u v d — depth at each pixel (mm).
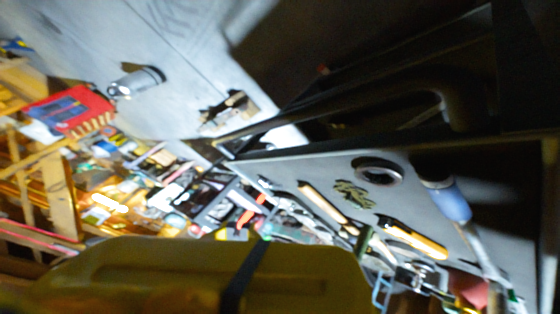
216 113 1823
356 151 250
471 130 169
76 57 2177
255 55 1077
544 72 180
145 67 1600
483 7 457
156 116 2632
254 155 453
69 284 107
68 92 2454
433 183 218
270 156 392
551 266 270
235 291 96
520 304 471
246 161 459
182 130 2638
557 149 145
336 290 110
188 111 2056
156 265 128
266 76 1169
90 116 2568
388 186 279
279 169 449
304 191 436
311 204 559
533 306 458
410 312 3010
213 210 2716
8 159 5619
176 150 3743
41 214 4474
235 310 91
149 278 119
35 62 3031
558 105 146
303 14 800
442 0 597
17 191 5170
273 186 576
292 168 413
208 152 2944
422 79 153
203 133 2389
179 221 4051
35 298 94
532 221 235
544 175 168
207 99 1686
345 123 587
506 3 374
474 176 218
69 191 4706
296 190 517
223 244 152
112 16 1334
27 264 3610
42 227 4470
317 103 227
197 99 1762
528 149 168
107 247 145
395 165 254
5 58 2836
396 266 726
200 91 1629
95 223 5190
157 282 116
